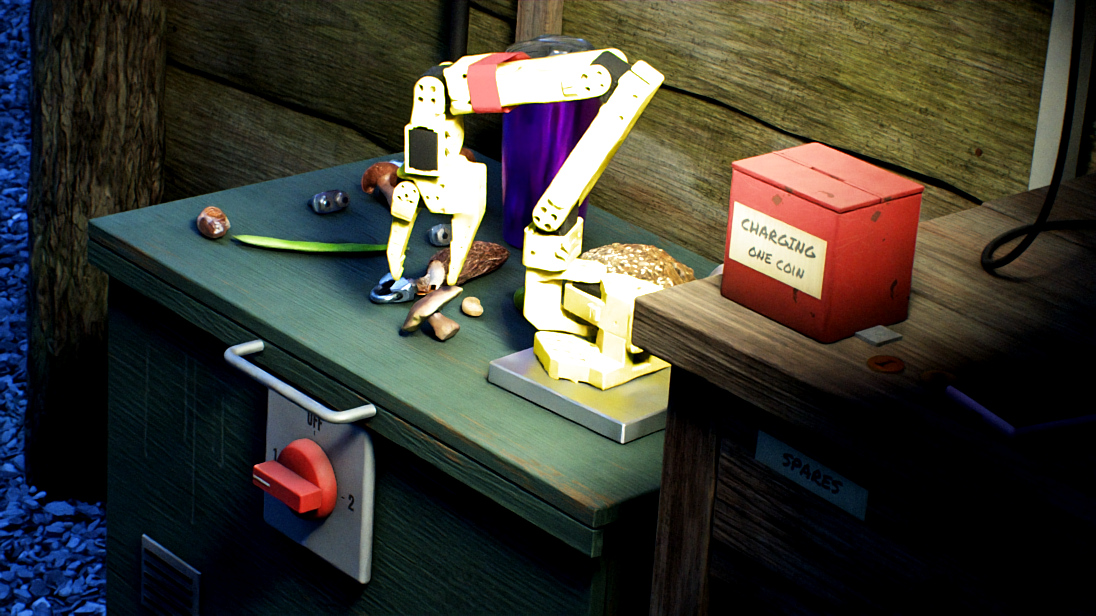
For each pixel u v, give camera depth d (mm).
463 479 2230
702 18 2642
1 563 3292
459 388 2294
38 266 3347
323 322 2397
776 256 1921
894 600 1861
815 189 1898
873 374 1867
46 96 3262
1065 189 2215
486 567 2255
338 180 2706
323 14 3089
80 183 3291
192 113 3323
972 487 1760
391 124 3029
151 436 2597
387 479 2332
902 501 1837
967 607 1812
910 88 2466
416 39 2977
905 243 1924
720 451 1959
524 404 2274
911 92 2466
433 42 2957
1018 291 2016
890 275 1925
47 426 3415
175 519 2595
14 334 3899
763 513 1938
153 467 2605
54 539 3347
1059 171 1962
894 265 1924
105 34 3229
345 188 2688
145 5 3242
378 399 2294
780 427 1908
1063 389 1839
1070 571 1741
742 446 1941
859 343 1912
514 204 2560
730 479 1957
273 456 2430
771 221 1918
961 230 2119
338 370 2328
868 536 1867
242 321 2420
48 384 3396
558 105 2508
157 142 3332
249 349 2394
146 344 2571
